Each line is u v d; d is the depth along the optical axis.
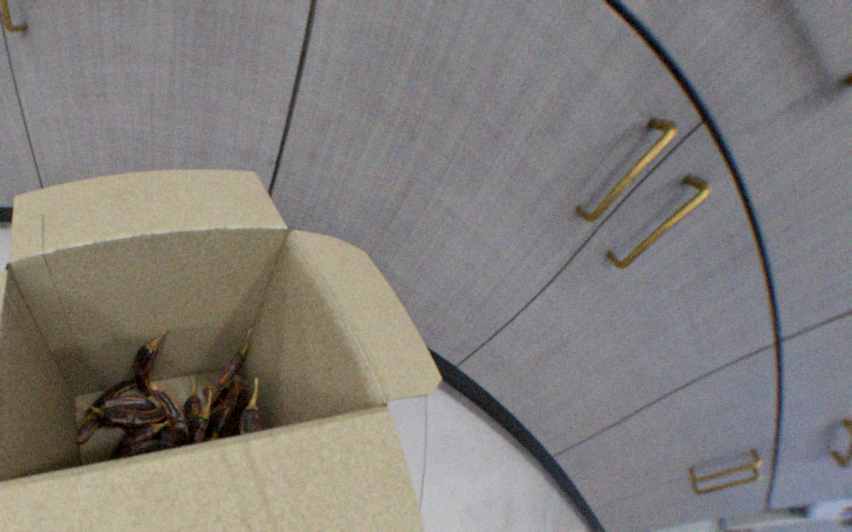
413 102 0.129
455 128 0.119
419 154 0.181
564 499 0.377
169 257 0.262
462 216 0.204
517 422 0.411
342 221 0.323
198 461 0.164
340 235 0.344
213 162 0.333
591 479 0.239
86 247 0.232
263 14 0.115
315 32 0.113
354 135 0.211
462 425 0.456
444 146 0.149
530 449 0.423
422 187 0.214
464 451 0.436
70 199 0.238
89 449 0.435
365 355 0.196
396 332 0.207
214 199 0.244
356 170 0.250
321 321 0.237
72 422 0.418
